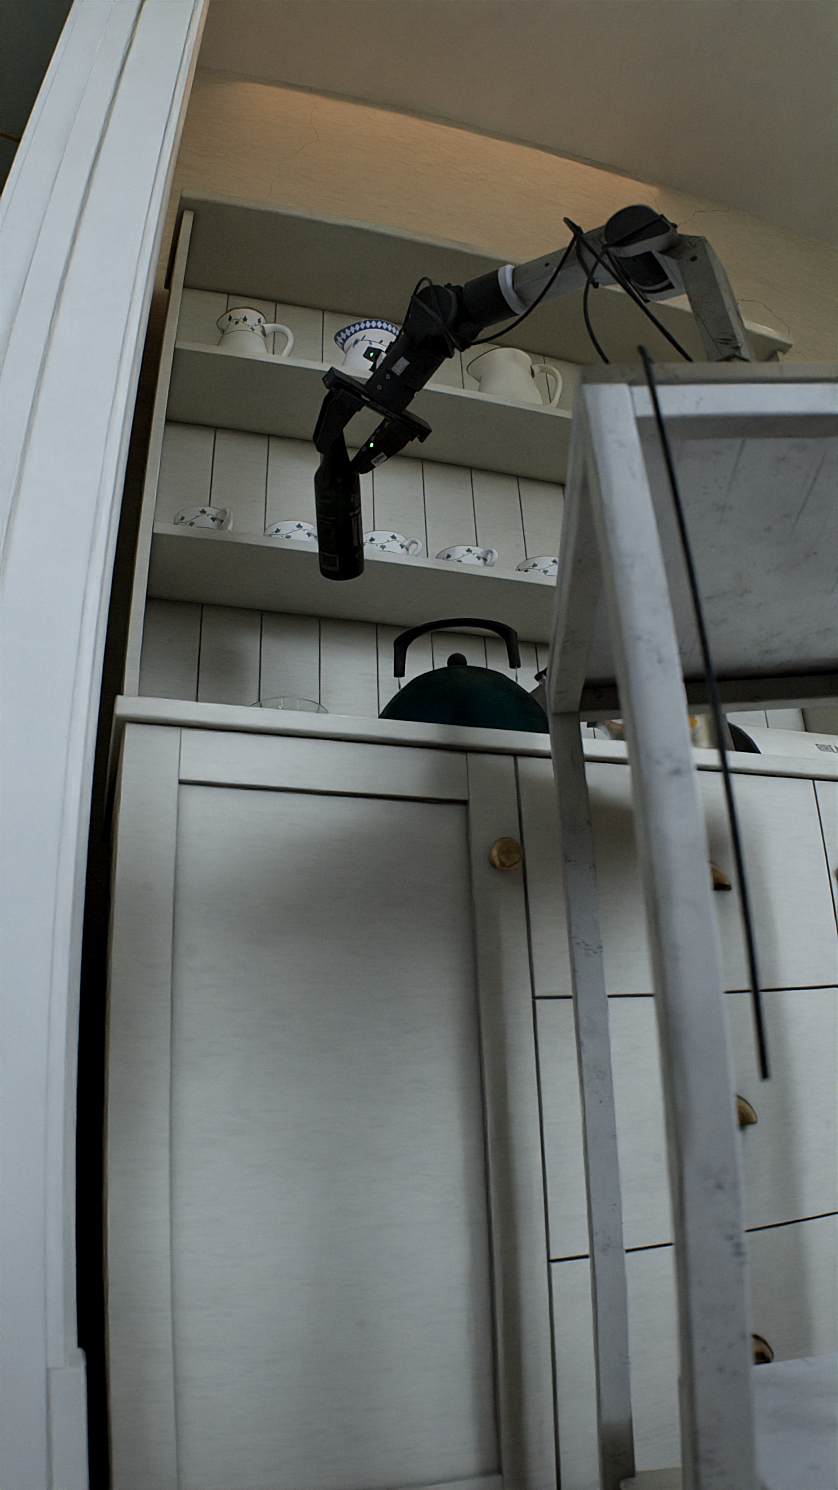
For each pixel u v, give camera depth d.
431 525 1.702
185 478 1.586
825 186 2.474
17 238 0.924
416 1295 0.841
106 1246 0.781
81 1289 1.131
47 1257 0.609
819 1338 0.925
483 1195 0.897
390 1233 0.857
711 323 0.871
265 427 1.651
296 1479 0.741
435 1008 0.956
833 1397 0.571
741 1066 1.024
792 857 1.151
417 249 1.697
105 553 0.832
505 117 2.304
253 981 0.912
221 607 1.517
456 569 1.457
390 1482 0.762
